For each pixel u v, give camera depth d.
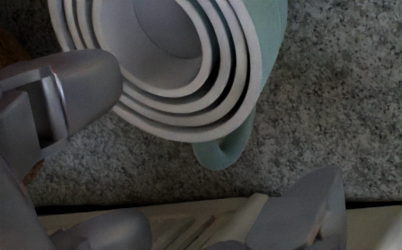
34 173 0.508
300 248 0.175
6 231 0.150
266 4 0.324
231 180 0.476
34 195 0.600
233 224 0.432
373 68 0.380
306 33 0.389
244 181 0.470
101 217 0.276
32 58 0.511
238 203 0.467
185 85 0.349
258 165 0.457
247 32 0.314
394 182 0.411
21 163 0.216
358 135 0.407
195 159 0.482
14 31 0.505
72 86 0.244
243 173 0.467
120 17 0.362
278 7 0.339
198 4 0.326
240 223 0.432
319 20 0.381
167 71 0.365
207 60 0.334
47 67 0.238
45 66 0.238
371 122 0.398
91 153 0.534
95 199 0.561
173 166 0.497
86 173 0.549
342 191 0.214
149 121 0.375
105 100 0.257
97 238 0.263
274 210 0.193
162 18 0.378
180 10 0.380
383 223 0.405
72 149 0.543
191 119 0.360
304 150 0.432
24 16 0.492
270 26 0.327
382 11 0.360
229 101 0.342
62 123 0.245
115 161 0.525
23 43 0.507
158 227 0.489
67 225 0.566
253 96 0.331
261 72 0.322
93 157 0.535
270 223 0.187
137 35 0.369
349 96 0.396
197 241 0.440
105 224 0.271
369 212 0.422
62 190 0.577
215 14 0.319
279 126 0.432
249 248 0.178
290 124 0.427
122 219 0.275
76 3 0.355
